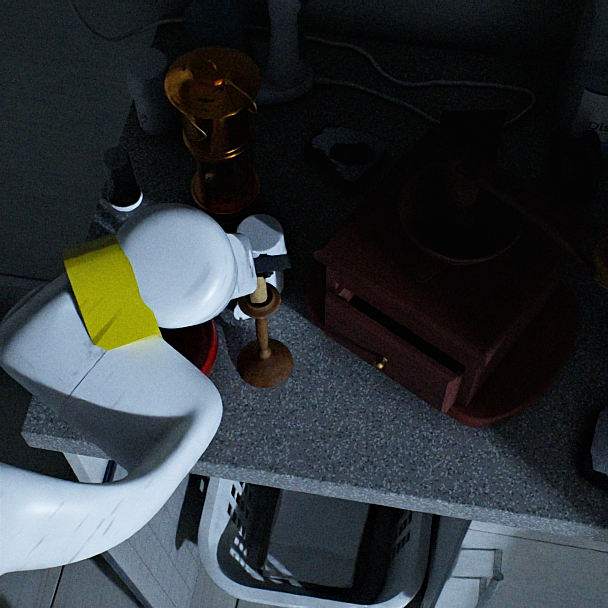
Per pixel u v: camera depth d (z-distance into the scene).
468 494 1.010
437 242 0.984
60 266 2.017
